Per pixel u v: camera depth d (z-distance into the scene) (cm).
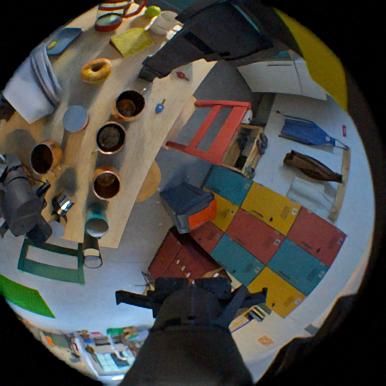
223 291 10.4
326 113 72.7
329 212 71.4
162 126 41.6
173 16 13.1
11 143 11.4
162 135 43.2
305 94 77.5
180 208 109.4
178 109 41.5
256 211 108.7
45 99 12.4
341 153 62.1
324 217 75.2
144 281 197.9
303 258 63.3
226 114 145.1
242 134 150.5
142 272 179.5
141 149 41.3
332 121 67.0
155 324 5.1
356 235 35.4
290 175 115.9
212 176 157.9
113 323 230.3
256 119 165.1
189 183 159.3
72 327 137.9
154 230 159.7
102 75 20.7
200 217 115.0
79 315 140.0
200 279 13.8
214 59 8.9
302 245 67.9
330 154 75.4
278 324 62.5
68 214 33.8
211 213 122.2
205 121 61.7
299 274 60.3
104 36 13.0
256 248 98.1
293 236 76.5
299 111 107.7
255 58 6.3
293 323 49.9
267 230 95.9
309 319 37.7
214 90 120.2
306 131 96.4
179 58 12.4
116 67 23.1
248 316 81.9
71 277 35.2
